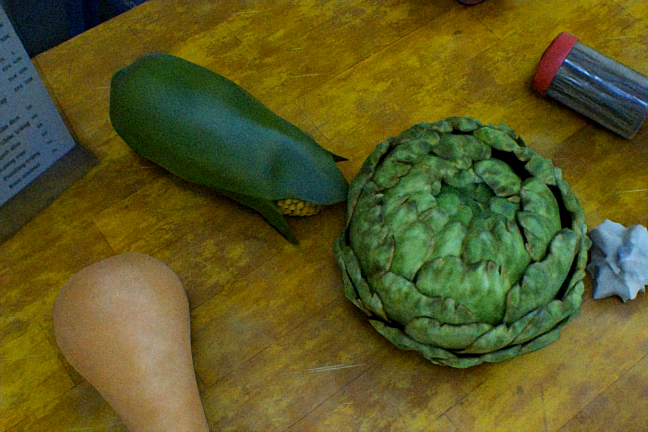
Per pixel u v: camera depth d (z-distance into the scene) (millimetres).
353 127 484
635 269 415
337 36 521
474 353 366
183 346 372
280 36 520
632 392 406
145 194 456
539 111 495
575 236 357
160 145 410
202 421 367
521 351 376
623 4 544
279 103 492
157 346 358
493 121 490
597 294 428
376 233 351
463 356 384
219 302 424
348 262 370
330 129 483
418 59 513
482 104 496
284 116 487
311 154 422
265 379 403
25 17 1066
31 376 400
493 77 508
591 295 432
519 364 411
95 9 1035
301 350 412
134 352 352
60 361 405
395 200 354
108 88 494
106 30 518
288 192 418
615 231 432
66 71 500
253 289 428
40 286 425
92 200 453
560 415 398
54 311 363
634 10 541
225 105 408
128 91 404
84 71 500
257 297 426
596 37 528
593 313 427
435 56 515
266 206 426
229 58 509
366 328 419
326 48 516
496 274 336
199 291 427
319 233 447
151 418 354
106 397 361
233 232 445
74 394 397
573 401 402
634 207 462
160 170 465
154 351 357
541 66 472
